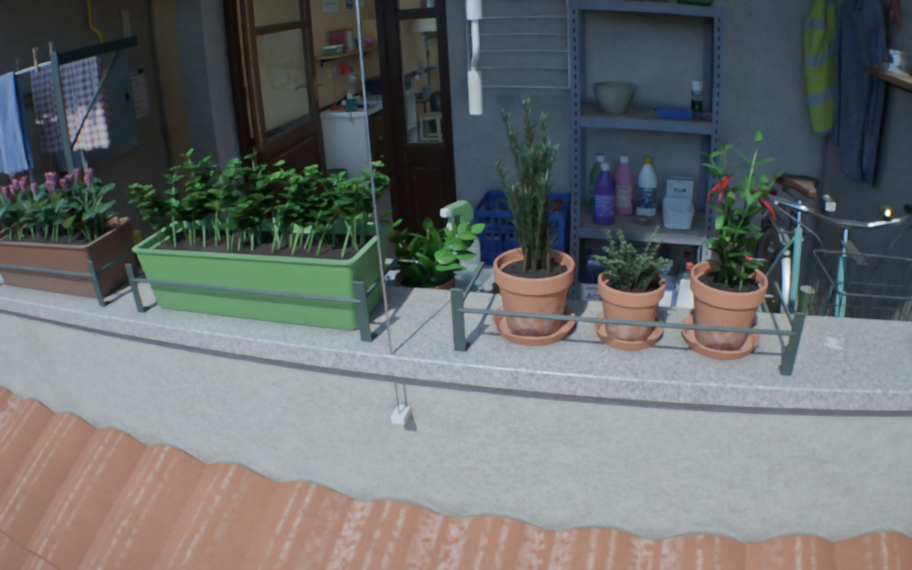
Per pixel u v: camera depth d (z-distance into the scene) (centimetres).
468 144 290.3
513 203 95.8
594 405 96.0
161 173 334.4
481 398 101.1
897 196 164.0
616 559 100.9
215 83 317.1
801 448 89.3
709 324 90.9
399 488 116.2
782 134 246.4
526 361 95.1
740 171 259.9
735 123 251.2
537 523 111.1
